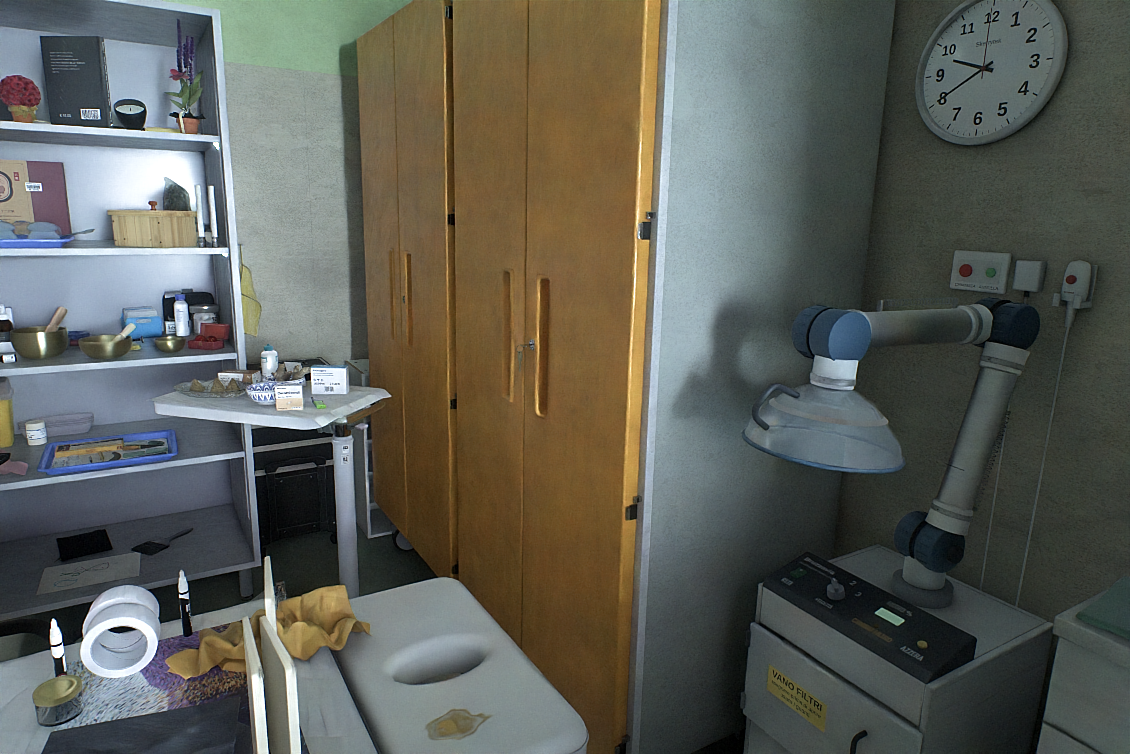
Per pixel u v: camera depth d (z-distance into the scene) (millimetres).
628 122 1360
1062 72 1367
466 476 2227
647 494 1497
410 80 2322
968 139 1507
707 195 1432
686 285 1450
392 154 2541
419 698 1152
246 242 3039
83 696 1134
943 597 1454
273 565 2999
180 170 2844
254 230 3046
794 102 1502
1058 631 1063
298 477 3039
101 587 2476
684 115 1364
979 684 1295
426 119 2235
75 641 2449
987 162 1515
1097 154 1344
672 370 1476
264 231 3066
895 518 1783
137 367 2903
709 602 1676
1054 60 1357
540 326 1753
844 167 1618
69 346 2567
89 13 2283
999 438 1450
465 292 2100
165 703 1123
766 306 1579
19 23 2437
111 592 1238
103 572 2574
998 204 1504
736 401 1589
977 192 1538
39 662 1216
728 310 1523
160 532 2898
